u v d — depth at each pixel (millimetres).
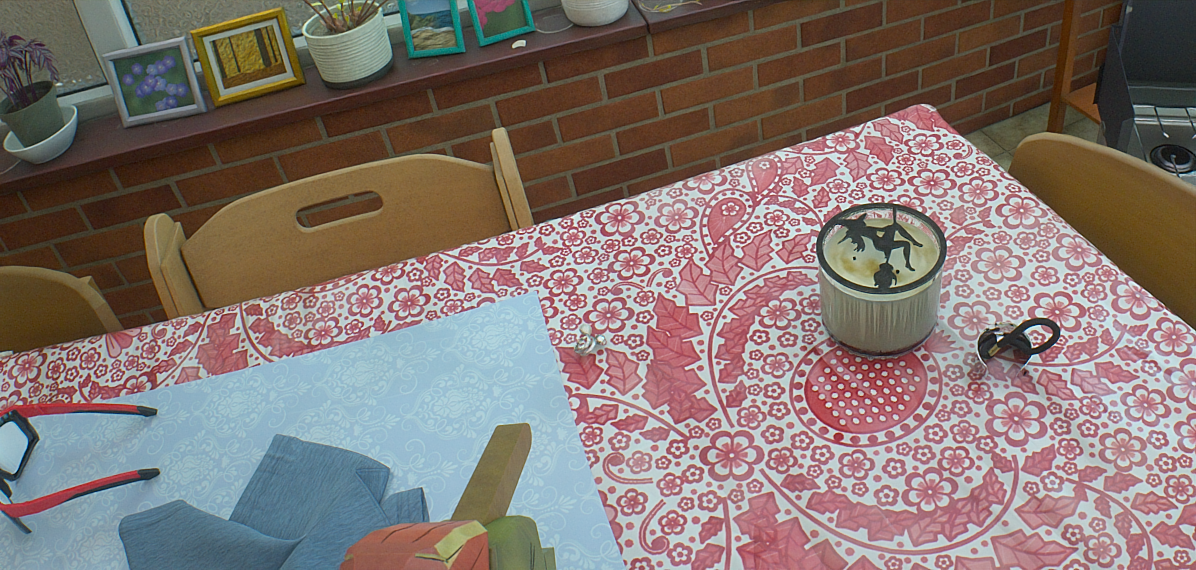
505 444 364
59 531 326
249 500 399
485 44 1355
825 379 552
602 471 471
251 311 570
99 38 1053
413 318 592
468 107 1359
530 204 1503
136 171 1053
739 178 777
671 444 495
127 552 329
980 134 2086
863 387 544
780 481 468
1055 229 690
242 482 413
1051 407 515
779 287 645
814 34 1690
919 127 864
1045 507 439
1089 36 2196
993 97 2083
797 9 1644
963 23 1908
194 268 644
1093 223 772
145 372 486
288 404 488
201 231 652
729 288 644
